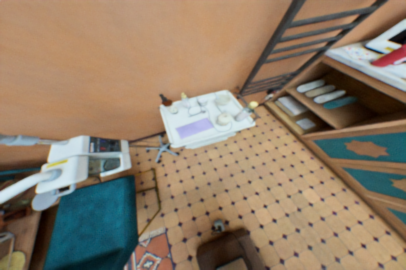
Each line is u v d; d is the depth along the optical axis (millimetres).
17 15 201
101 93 436
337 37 460
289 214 884
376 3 366
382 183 714
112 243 524
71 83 358
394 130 568
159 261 777
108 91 437
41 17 212
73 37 253
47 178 267
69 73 326
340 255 760
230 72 566
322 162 1075
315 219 861
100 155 416
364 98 873
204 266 700
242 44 420
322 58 686
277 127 1293
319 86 985
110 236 536
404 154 579
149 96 549
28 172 926
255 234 832
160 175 1075
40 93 358
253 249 729
